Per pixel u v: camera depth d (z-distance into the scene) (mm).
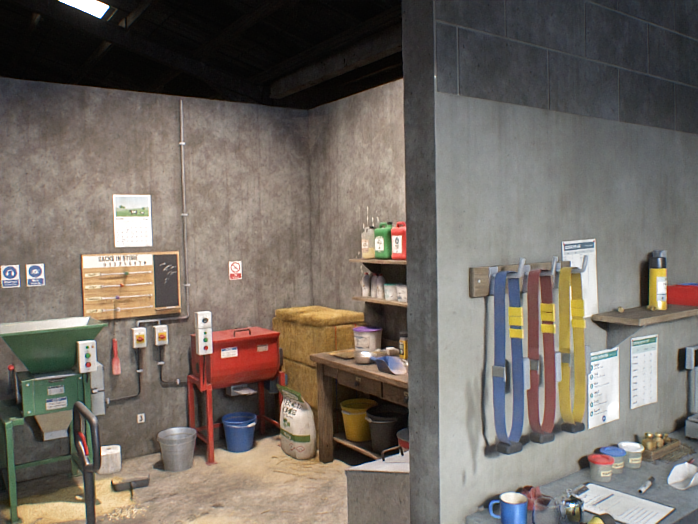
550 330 2063
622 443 2408
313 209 5888
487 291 1994
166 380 5174
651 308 2413
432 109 1880
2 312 4451
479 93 1978
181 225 5210
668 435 2549
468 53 1944
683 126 2738
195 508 4070
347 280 5474
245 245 5557
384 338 5063
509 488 2125
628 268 2511
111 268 4868
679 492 2123
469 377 1993
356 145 5267
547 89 2175
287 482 4480
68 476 4645
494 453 2074
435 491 1950
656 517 1935
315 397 5100
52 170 4617
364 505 2611
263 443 5334
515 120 2084
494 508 2048
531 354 2031
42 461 4522
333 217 5611
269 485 4431
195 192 5272
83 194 4751
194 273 5289
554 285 2188
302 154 5869
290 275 5834
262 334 5104
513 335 1986
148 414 5094
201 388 4807
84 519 3922
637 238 2544
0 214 4425
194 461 4931
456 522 1980
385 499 2487
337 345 5065
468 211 1967
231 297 5493
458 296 1953
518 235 2110
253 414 5294
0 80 4394
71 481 4547
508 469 2119
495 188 2036
